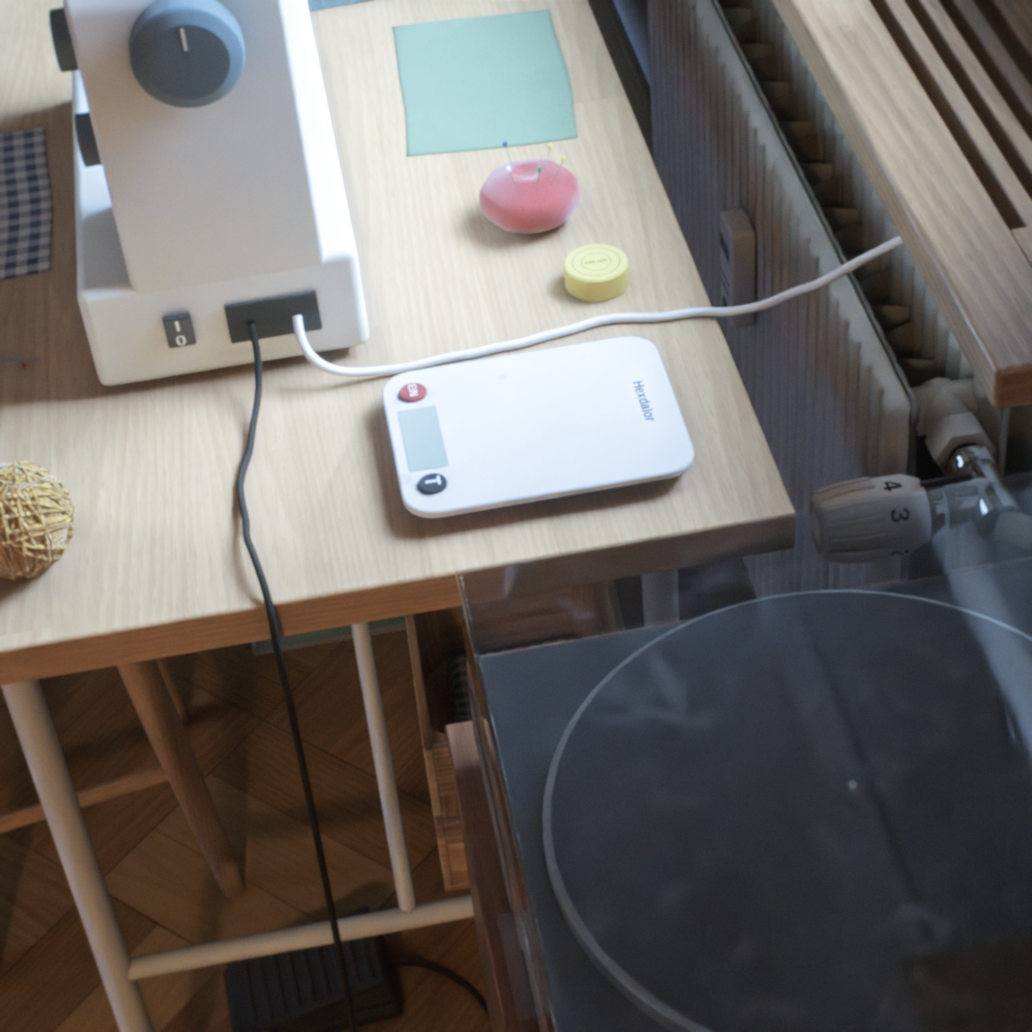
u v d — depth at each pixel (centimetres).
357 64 170.3
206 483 133.3
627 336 138.4
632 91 292.4
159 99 124.0
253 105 128.0
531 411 133.4
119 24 123.1
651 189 154.0
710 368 138.1
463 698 214.9
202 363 139.8
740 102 172.3
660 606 147.4
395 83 167.6
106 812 211.6
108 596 126.3
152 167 129.6
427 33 173.0
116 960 162.6
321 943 165.8
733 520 127.2
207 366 140.1
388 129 162.7
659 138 212.4
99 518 131.6
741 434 133.0
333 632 225.1
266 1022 187.5
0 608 126.3
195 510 131.5
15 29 178.7
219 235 133.6
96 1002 194.8
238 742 217.3
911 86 131.7
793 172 162.1
